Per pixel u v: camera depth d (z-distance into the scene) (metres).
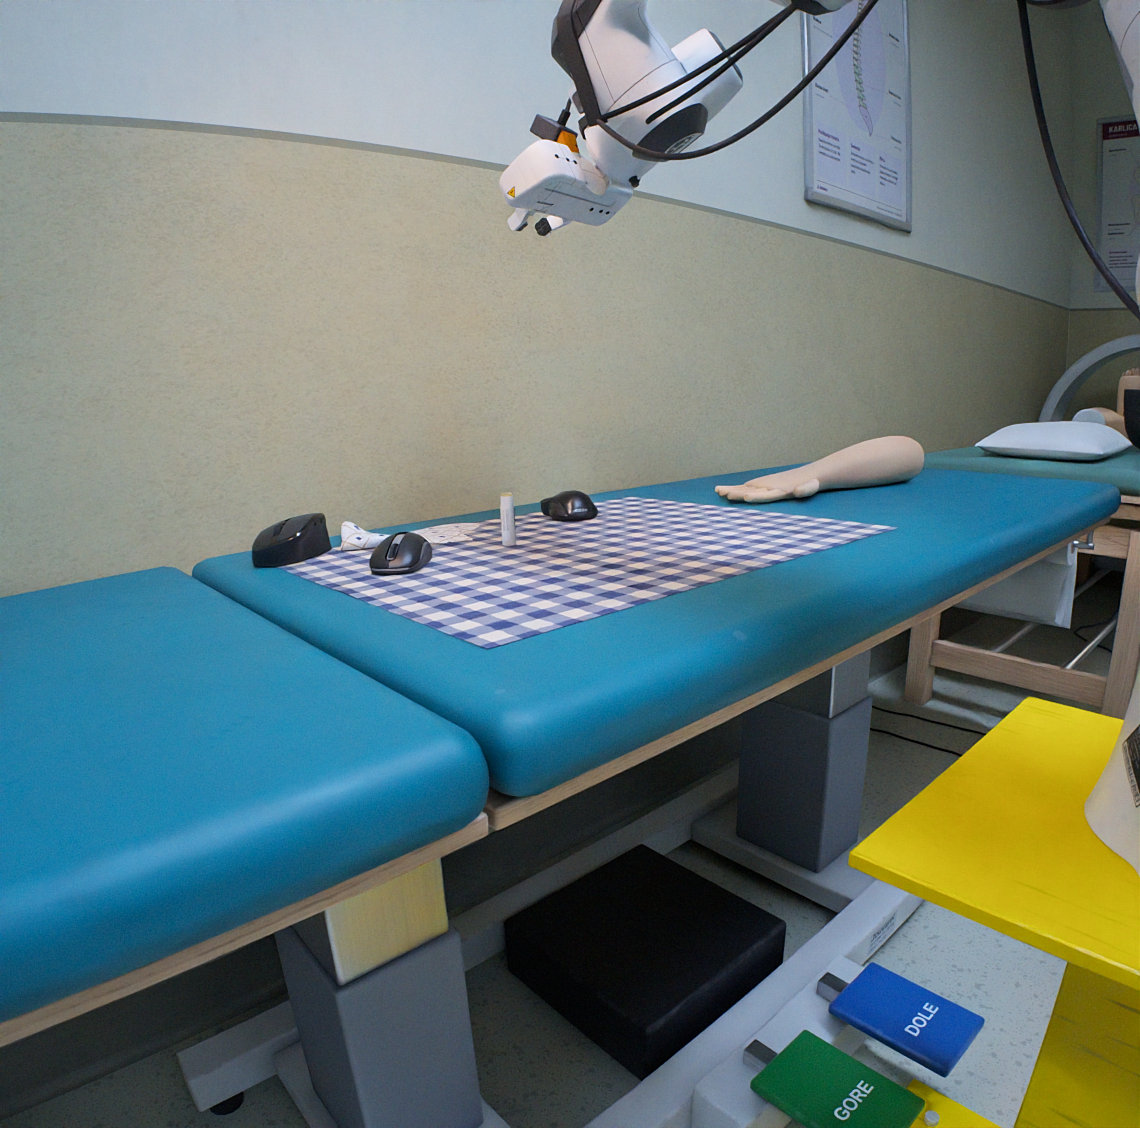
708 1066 0.869
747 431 1.645
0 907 0.258
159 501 0.901
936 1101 0.864
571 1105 0.921
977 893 0.405
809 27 1.514
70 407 0.812
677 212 1.380
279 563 0.817
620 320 1.340
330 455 1.039
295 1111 0.912
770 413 1.689
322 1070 0.791
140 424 0.868
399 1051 0.717
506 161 1.122
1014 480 1.328
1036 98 0.449
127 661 0.525
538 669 0.478
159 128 0.802
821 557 0.753
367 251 1.010
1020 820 0.471
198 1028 1.044
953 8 1.971
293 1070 0.899
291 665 0.504
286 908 0.353
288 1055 0.923
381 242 1.020
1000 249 2.425
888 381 2.027
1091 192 2.844
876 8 1.691
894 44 1.770
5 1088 0.872
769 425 1.694
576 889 1.162
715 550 0.800
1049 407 2.834
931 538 0.829
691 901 1.119
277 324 0.952
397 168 1.010
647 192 1.323
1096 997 0.456
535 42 1.106
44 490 0.811
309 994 0.737
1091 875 0.408
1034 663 1.817
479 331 1.155
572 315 1.267
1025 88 2.411
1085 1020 0.464
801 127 1.580
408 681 0.492
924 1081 0.910
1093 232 2.885
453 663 0.495
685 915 1.089
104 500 0.858
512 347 1.201
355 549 0.884
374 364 1.054
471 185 1.092
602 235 1.275
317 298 0.979
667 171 1.344
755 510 1.047
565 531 0.945
